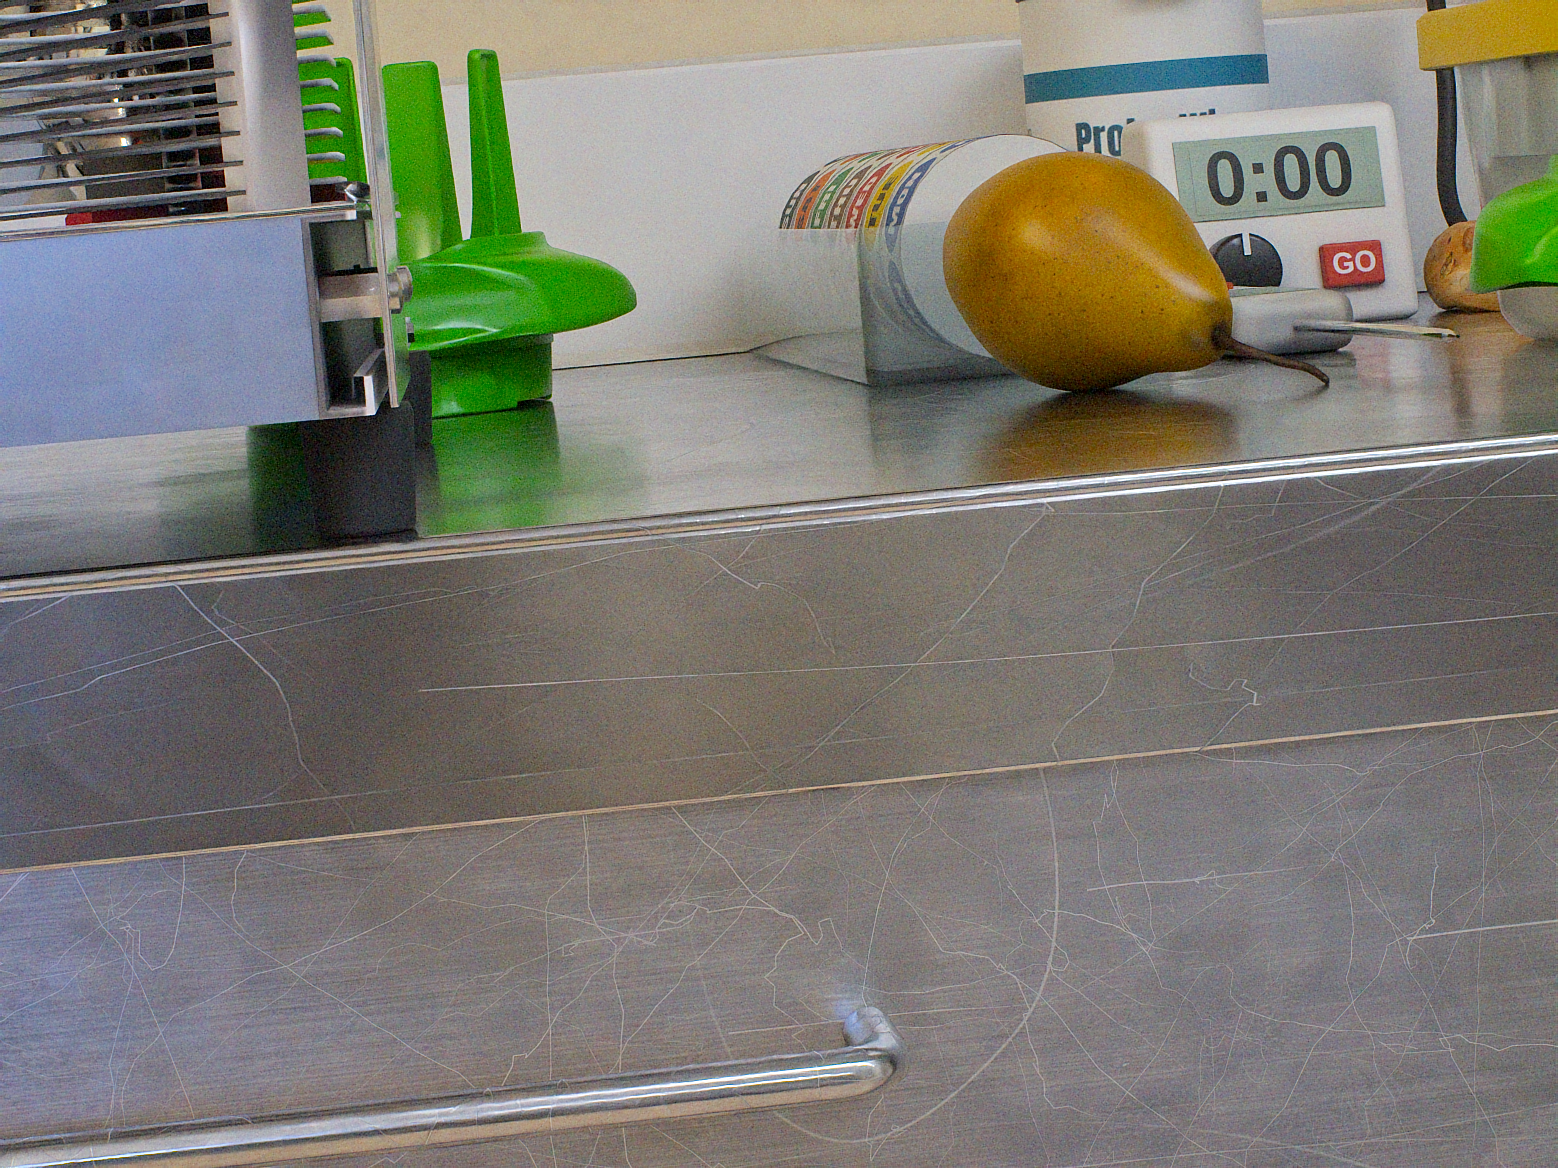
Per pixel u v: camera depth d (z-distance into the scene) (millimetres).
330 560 661
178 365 641
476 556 665
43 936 674
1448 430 706
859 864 691
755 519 670
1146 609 680
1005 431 805
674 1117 655
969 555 675
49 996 675
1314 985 704
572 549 666
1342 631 685
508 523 677
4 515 810
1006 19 1319
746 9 1307
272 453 952
